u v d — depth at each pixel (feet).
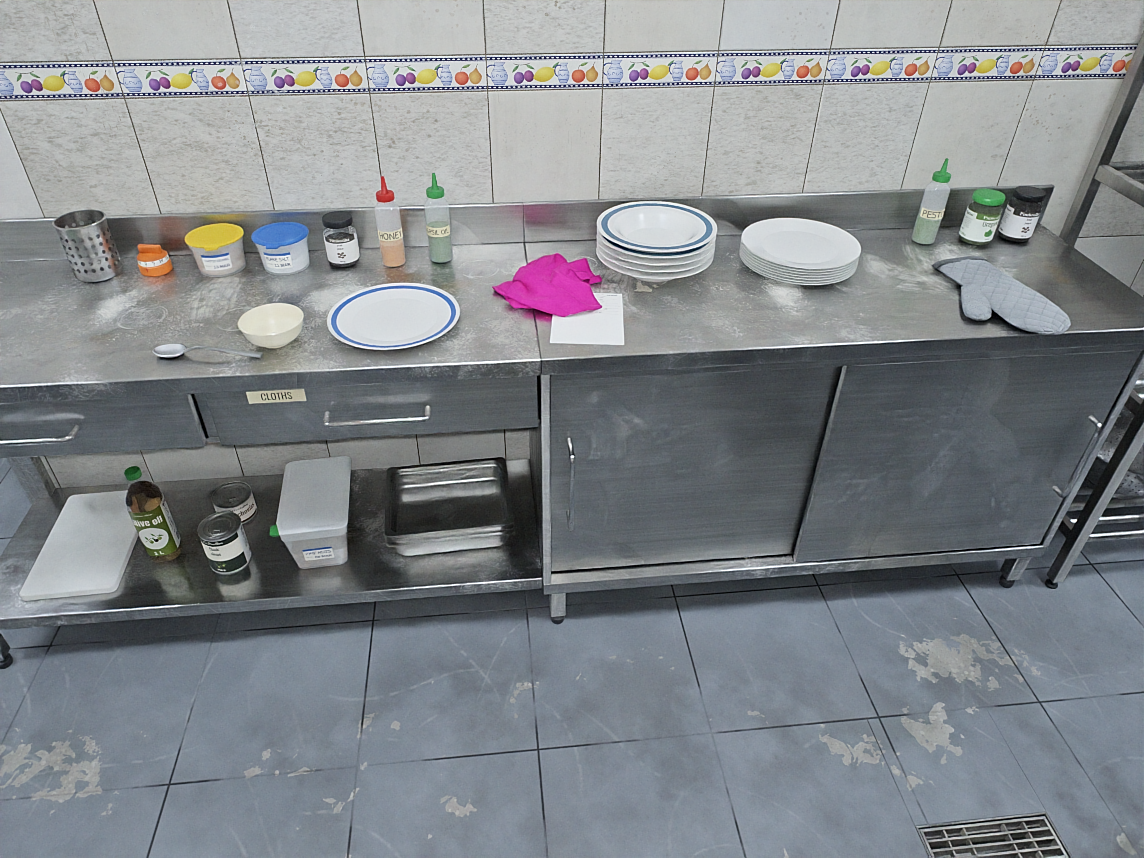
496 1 5.421
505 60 5.654
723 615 7.051
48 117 5.565
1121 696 6.439
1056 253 6.346
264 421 5.241
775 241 6.125
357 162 5.977
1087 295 5.796
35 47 5.295
